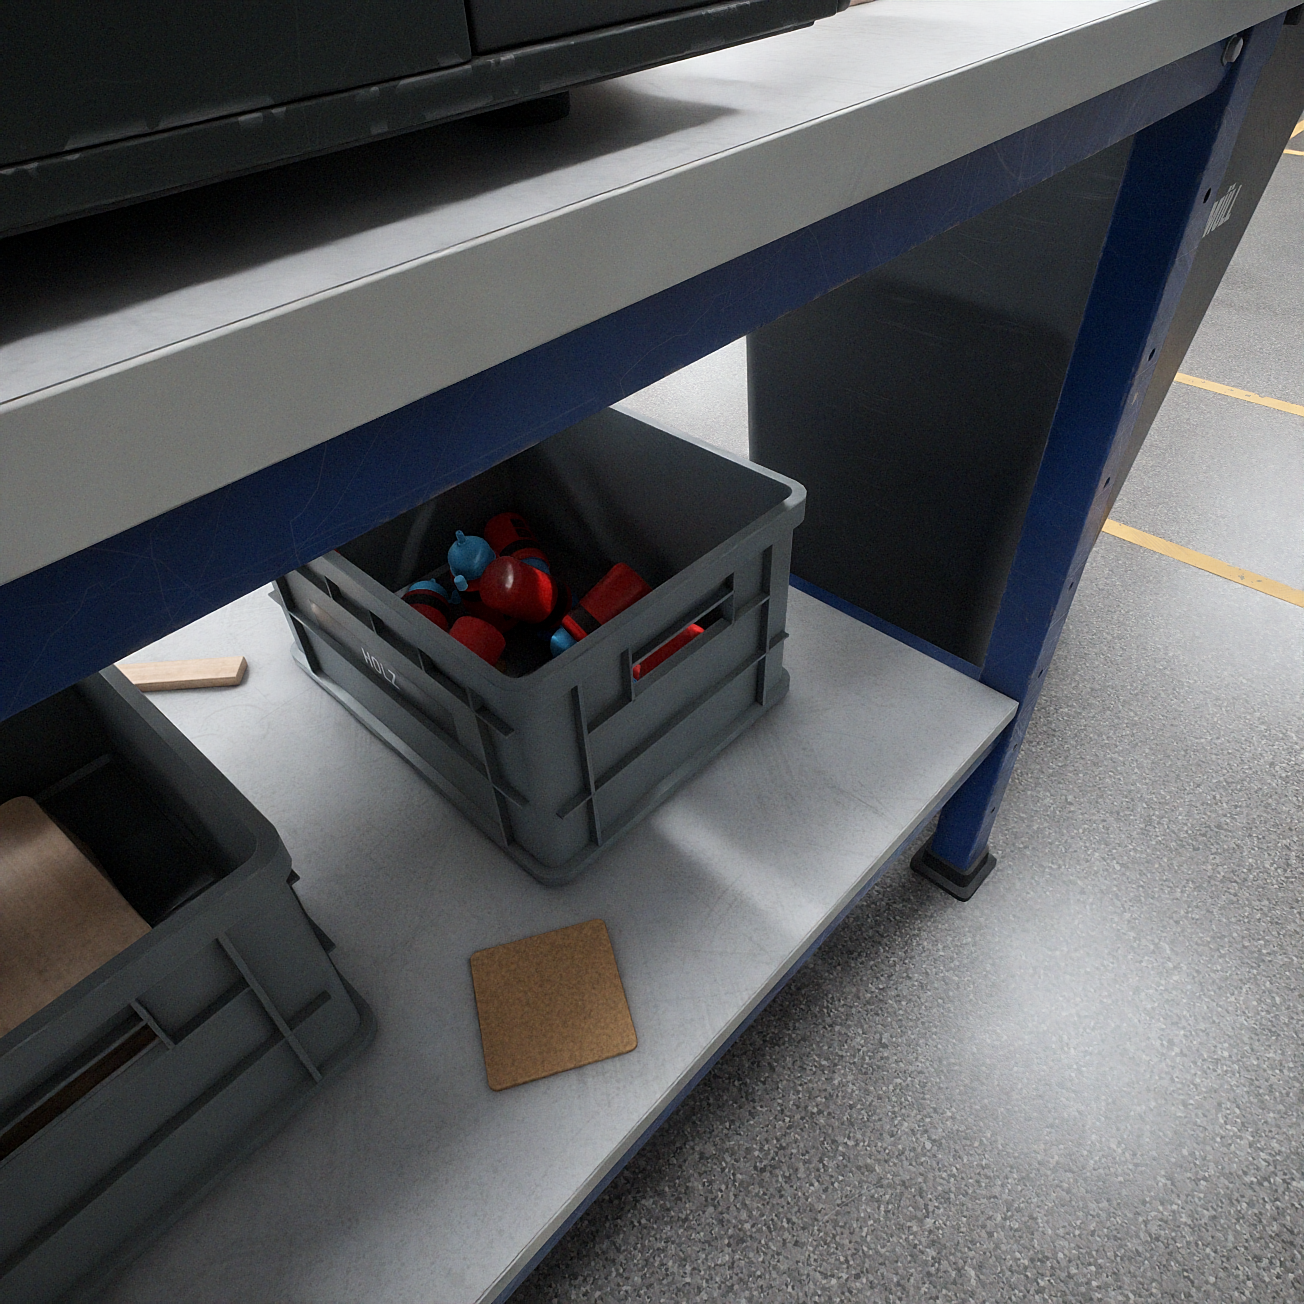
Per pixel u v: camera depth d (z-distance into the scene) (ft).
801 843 2.340
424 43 0.548
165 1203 1.718
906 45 0.950
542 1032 1.987
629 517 2.836
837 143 0.769
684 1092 2.040
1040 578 2.409
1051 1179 2.616
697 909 2.212
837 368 3.252
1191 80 1.494
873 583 3.729
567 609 2.794
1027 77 0.946
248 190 0.664
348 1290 1.665
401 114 0.557
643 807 2.362
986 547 3.229
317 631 2.559
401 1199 1.772
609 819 2.303
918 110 0.833
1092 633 4.308
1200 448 5.469
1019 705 2.685
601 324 0.783
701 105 0.795
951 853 3.259
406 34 0.538
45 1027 1.314
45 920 1.950
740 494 2.417
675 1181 2.656
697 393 6.295
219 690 2.867
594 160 0.681
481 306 0.583
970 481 3.115
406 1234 1.727
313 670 2.801
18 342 0.474
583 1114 1.872
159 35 0.452
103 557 0.566
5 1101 1.348
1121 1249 2.483
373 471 0.682
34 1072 1.332
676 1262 2.507
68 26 0.425
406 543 3.036
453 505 3.111
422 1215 1.749
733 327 0.917
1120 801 3.583
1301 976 3.026
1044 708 3.967
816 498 3.691
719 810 2.429
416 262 0.537
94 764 2.585
